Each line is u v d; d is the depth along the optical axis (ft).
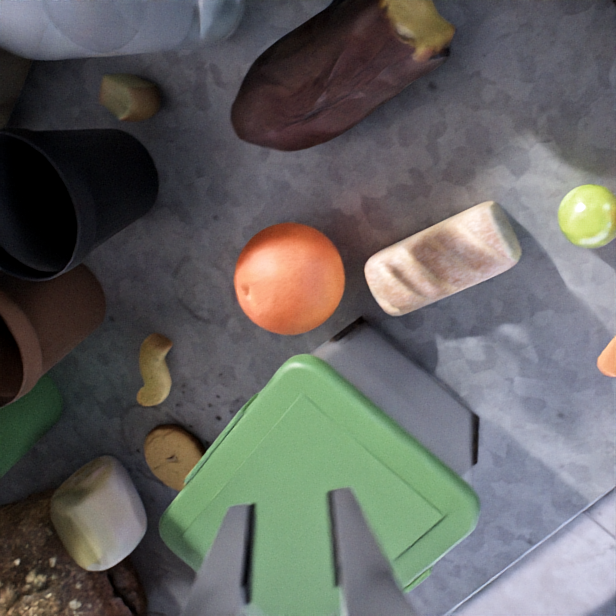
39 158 1.440
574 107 1.192
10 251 1.365
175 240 1.548
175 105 1.435
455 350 1.419
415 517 1.179
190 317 1.607
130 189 1.396
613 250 1.252
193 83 1.405
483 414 1.448
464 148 1.276
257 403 1.212
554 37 1.166
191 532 1.365
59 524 1.669
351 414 1.156
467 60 1.222
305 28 1.164
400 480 1.163
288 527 1.279
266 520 1.291
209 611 0.497
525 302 1.337
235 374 1.621
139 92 1.364
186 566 1.896
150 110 1.391
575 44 1.159
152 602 1.994
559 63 1.177
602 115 1.183
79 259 1.289
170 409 1.722
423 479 1.153
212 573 0.537
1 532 1.796
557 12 1.152
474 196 1.300
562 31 1.159
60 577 1.756
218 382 1.645
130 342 1.690
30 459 1.954
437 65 1.133
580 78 1.174
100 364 1.746
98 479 1.705
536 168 1.247
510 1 1.169
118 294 1.652
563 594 5.149
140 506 1.794
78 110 1.515
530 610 5.294
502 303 1.353
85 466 1.814
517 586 5.258
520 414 1.421
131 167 1.410
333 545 0.573
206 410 1.686
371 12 1.061
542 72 1.190
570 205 1.151
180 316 1.615
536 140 1.231
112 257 1.620
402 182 1.335
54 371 1.807
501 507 1.510
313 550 1.279
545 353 1.359
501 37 1.192
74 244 1.438
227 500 1.305
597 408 1.363
